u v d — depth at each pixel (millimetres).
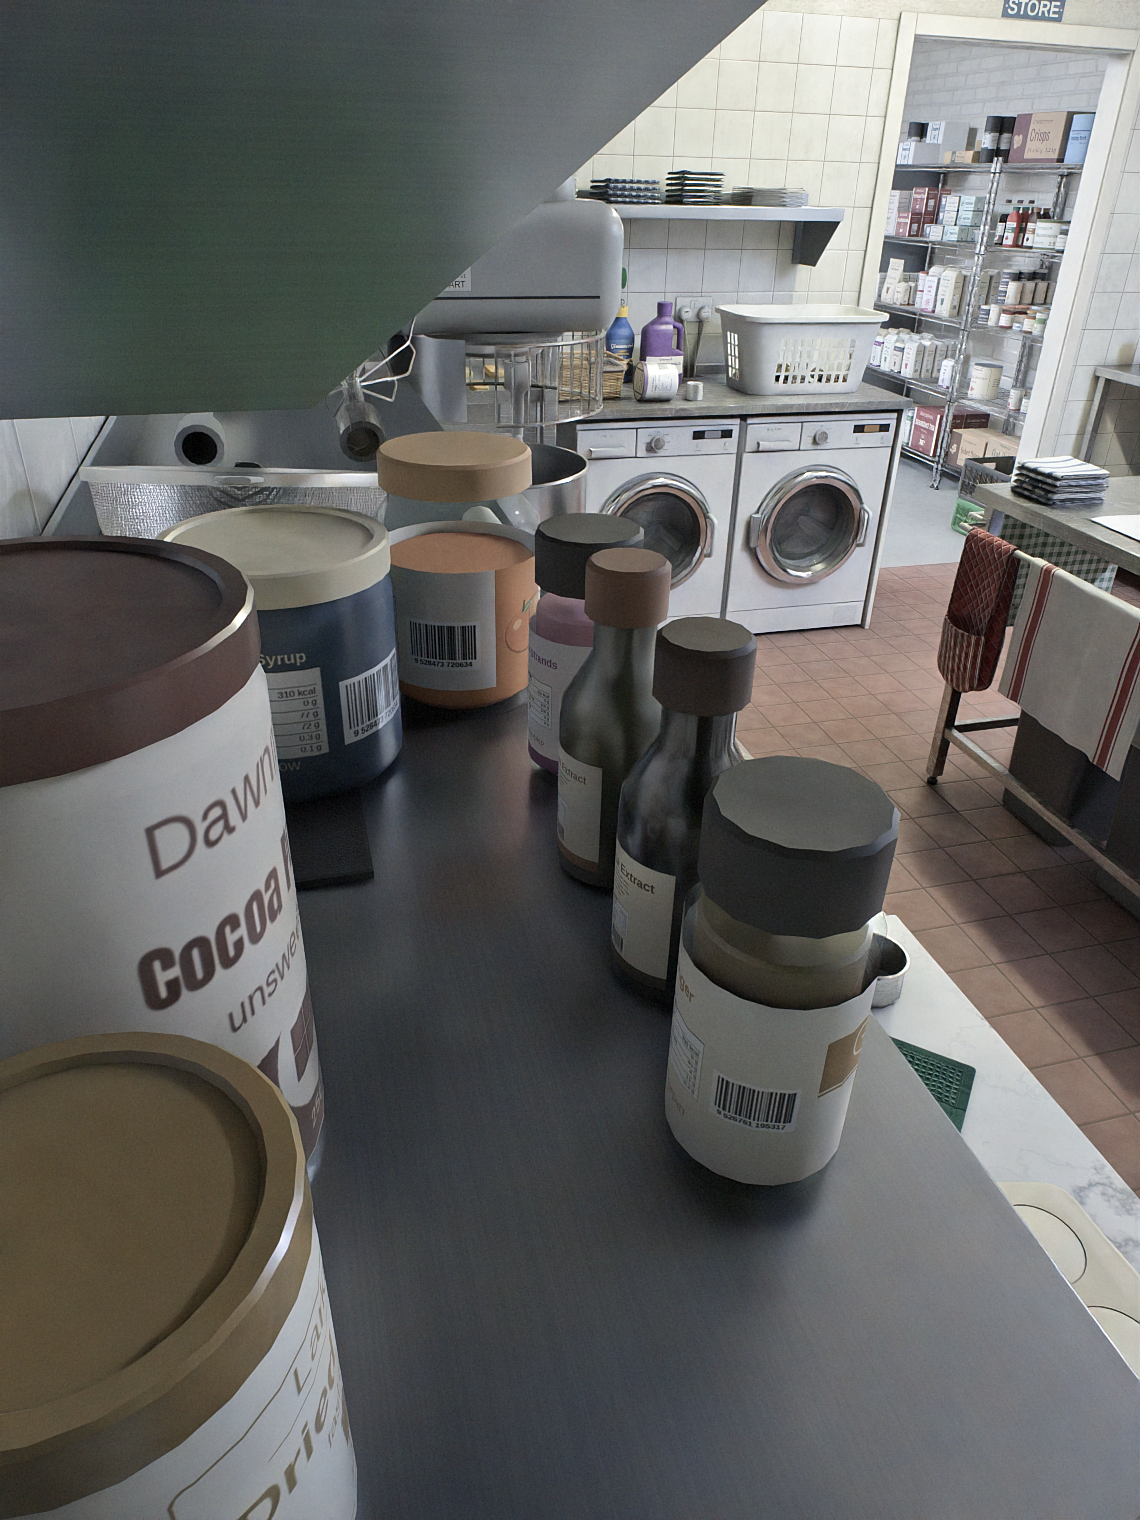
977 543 2586
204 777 177
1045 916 2526
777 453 3669
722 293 3917
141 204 172
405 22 169
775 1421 197
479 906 335
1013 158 5142
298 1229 136
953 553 4991
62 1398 113
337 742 374
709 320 3946
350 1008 293
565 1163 248
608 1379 204
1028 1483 188
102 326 179
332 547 365
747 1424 197
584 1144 253
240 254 179
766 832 197
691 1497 185
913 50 6440
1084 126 4670
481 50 174
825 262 3960
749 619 3983
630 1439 194
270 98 169
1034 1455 192
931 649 3958
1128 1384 204
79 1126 147
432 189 182
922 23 3617
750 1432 195
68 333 178
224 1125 148
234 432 926
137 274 177
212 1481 128
